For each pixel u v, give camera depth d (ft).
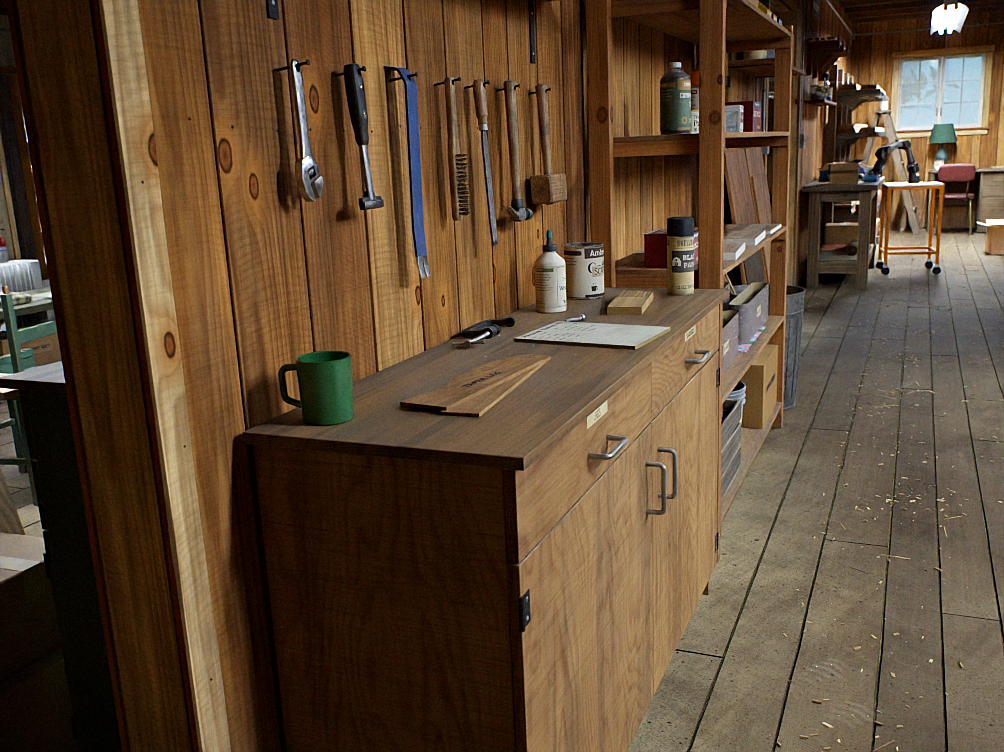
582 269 7.884
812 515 10.515
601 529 5.288
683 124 9.047
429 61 6.142
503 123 7.280
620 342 6.040
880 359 17.598
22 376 5.638
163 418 4.035
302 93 4.694
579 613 5.000
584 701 5.165
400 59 5.802
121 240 3.853
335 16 5.142
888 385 15.767
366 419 4.636
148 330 3.929
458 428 4.416
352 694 4.721
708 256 8.758
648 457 6.178
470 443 4.182
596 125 8.883
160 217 3.957
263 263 4.686
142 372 3.988
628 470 5.744
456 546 4.274
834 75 30.434
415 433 4.368
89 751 6.208
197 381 4.295
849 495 11.047
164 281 3.998
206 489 4.389
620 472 5.583
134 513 4.187
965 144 39.522
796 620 8.250
